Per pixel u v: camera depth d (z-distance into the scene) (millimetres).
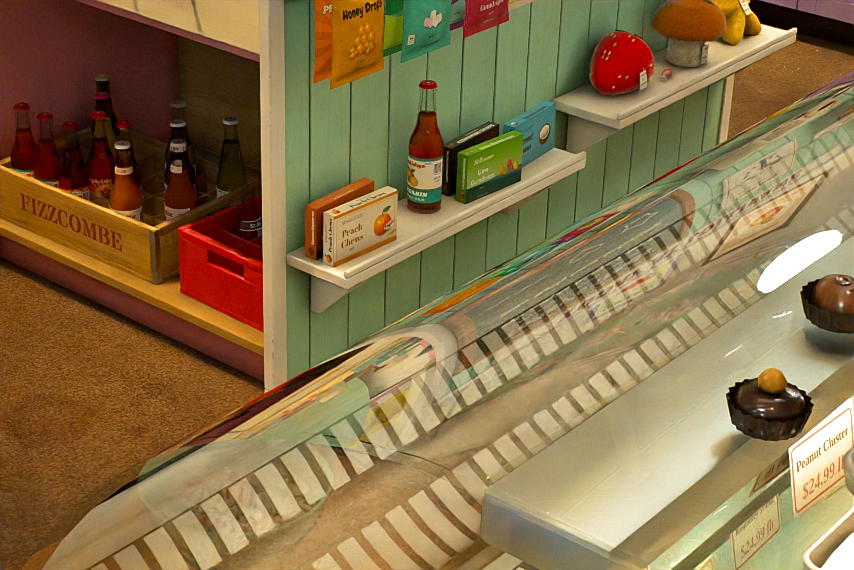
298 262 2862
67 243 3439
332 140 2885
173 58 3837
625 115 3289
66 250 3430
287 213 2853
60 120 3636
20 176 3459
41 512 2825
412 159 2988
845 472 642
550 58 3325
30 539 2759
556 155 3275
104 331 3361
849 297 758
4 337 3329
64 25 3563
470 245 3313
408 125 3037
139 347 3310
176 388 3181
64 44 3579
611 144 3611
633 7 3506
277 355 2940
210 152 3881
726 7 3652
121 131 3691
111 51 3687
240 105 3771
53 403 3122
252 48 2835
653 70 3394
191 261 3232
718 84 3900
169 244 3304
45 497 2862
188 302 3254
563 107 3354
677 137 3827
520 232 3440
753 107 4512
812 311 764
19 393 3149
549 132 3272
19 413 3089
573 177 3532
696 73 3517
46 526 2791
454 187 3098
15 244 3575
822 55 4882
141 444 3012
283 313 2917
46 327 3368
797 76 4726
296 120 2797
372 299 3118
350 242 2845
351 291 2916
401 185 3077
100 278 3357
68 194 3389
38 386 3173
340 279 2811
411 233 2958
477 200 3085
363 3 2688
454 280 3309
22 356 3267
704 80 3492
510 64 3225
